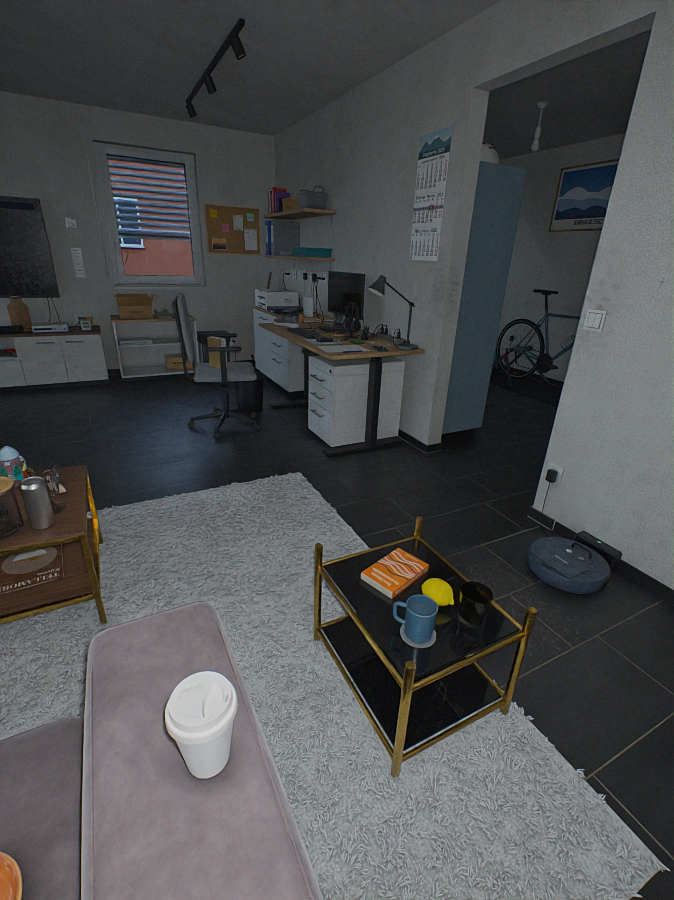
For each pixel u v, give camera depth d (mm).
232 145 4487
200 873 506
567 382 2085
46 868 633
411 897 941
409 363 3162
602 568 1882
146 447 3053
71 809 709
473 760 1207
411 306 2821
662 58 1560
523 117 3719
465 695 1321
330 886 956
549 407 4273
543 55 1939
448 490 2646
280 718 1293
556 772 1189
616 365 1870
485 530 2265
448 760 1206
